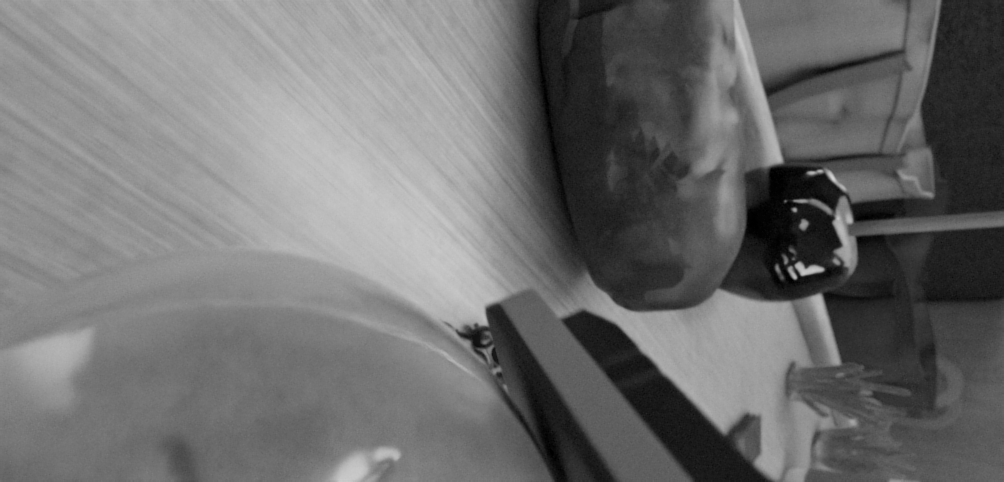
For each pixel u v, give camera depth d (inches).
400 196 5.83
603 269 7.19
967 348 46.22
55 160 3.67
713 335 13.01
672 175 6.38
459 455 2.15
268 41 4.67
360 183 5.45
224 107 4.45
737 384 14.58
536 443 2.36
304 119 4.97
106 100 3.86
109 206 3.91
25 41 3.52
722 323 13.41
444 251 6.36
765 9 19.52
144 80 4.02
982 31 28.67
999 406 43.12
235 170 4.55
